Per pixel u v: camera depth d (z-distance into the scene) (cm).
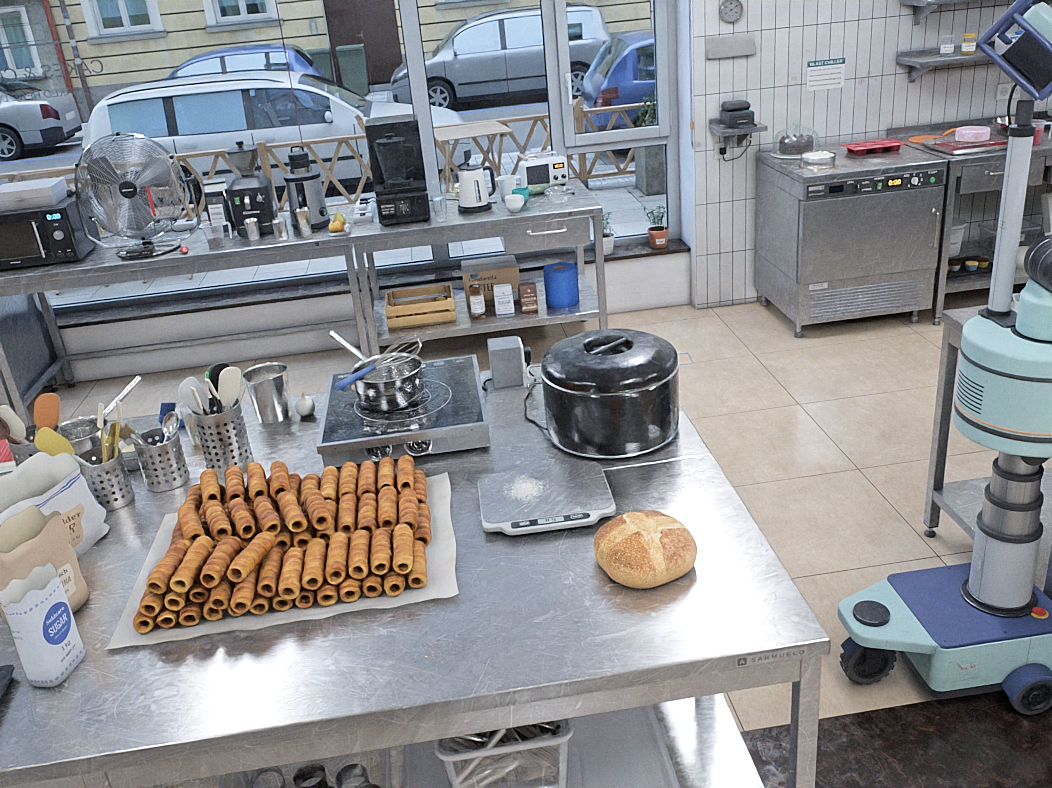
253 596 182.6
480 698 161.3
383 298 535.0
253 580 185.3
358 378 240.7
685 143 534.6
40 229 442.8
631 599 180.7
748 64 504.3
